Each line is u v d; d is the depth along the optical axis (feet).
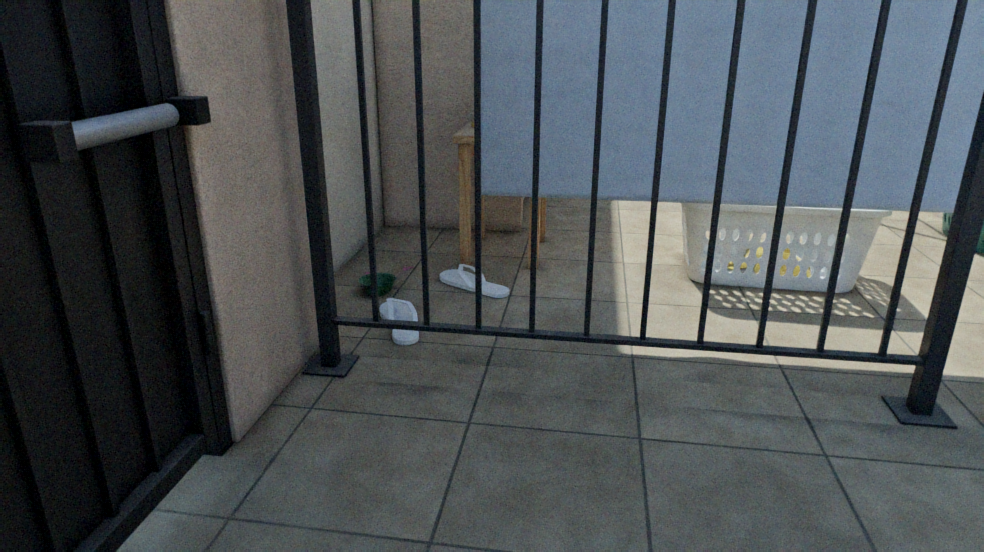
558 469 3.926
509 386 4.811
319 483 3.821
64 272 2.865
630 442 4.171
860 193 5.301
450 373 4.992
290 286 4.787
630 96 5.347
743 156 5.357
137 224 3.312
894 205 5.284
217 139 3.757
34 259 2.706
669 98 5.300
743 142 5.321
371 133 7.867
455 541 3.392
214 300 3.845
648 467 3.939
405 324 4.853
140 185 3.318
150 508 3.399
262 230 4.332
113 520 3.190
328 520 3.539
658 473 3.886
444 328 4.798
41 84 2.694
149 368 3.464
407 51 7.729
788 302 6.188
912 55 4.917
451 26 7.552
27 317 2.687
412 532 3.453
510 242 7.883
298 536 3.431
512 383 4.851
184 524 3.518
